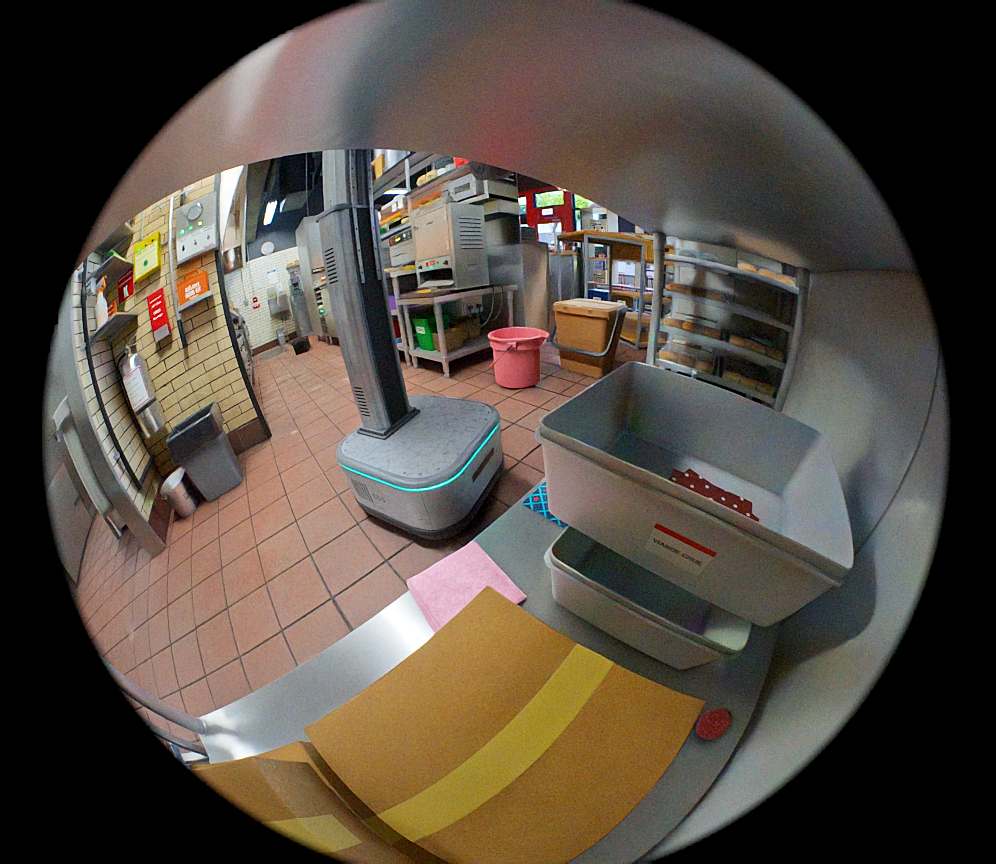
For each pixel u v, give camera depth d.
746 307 1.015
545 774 0.110
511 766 0.121
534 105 0.128
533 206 6.322
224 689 0.264
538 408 1.428
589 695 0.176
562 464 0.315
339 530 0.825
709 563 0.215
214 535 0.737
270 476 1.074
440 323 1.656
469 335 2.156
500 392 1.616
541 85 0.094
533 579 0.454
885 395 0.116
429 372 1.996
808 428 0.261
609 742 0.129
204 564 0.608
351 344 0.654
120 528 0.515
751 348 0.840
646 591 0.396
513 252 1.895
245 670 0.351
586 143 0.202
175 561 0.566
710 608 0.332
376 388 0.733
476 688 0.194
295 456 1.205
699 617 0.327
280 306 4.357
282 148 0.105
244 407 1.216
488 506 0.902
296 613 0.552
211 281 0.800
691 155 0.157
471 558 0.490
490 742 0.144
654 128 0.128
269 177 2.300
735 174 0.152
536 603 0.414
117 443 0.383
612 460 0.257
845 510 0.127
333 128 0.112
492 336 1.645
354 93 0.072
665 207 0.421
